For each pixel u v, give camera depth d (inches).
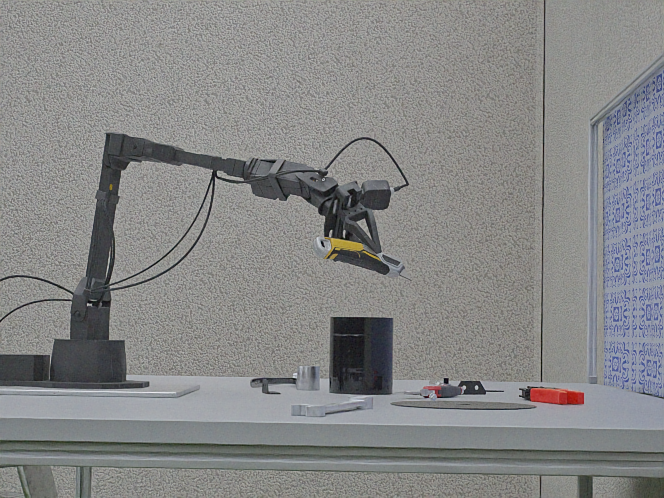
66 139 195.58
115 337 194.04
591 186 134.22
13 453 71.80
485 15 196.21
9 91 195.99
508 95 195.58
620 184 126.28
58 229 194.90
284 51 196.09
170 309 194.21
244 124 195.56
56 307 194.31
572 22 172.82
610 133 130.89
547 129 192.45
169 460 71.38
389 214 194.76
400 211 194.78
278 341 193.89
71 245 194.77
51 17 196.53
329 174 195.11
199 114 195.67
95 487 192.93
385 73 195.84
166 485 192.89
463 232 194.57
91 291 97.72
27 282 194.52
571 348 169.45
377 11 196.33
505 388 117.99
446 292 194.13
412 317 193.97
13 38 196.40
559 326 179.01
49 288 194.46
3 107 195.88
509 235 194.51
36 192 195.20
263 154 195.32
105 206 97.80
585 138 162.15
